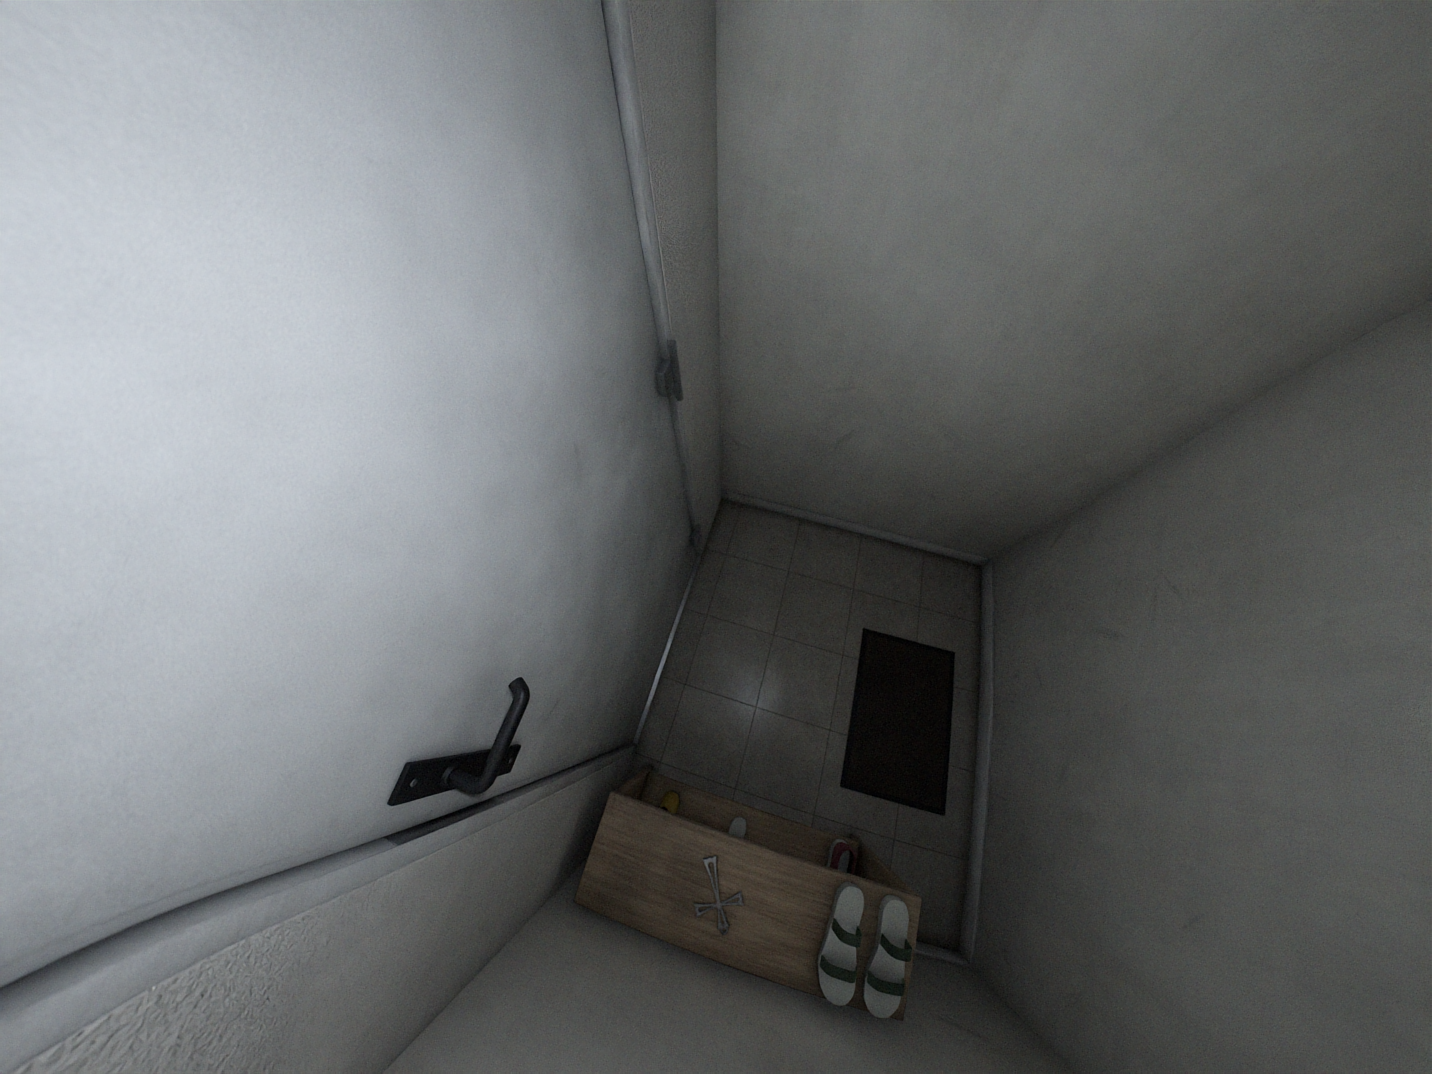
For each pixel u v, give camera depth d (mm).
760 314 891
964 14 378
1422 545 404
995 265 640
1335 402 512
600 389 515
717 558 1635
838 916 747
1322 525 507
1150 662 773
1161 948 564
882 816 1216
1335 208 400
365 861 287
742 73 502
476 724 432
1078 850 804
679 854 824
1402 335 454
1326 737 449
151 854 153
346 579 245
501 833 520
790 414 1166
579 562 593
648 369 648
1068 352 728
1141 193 468
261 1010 205
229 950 183
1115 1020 586
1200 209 453
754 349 988
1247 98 356
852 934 695
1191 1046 479
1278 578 558
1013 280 651
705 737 1339
